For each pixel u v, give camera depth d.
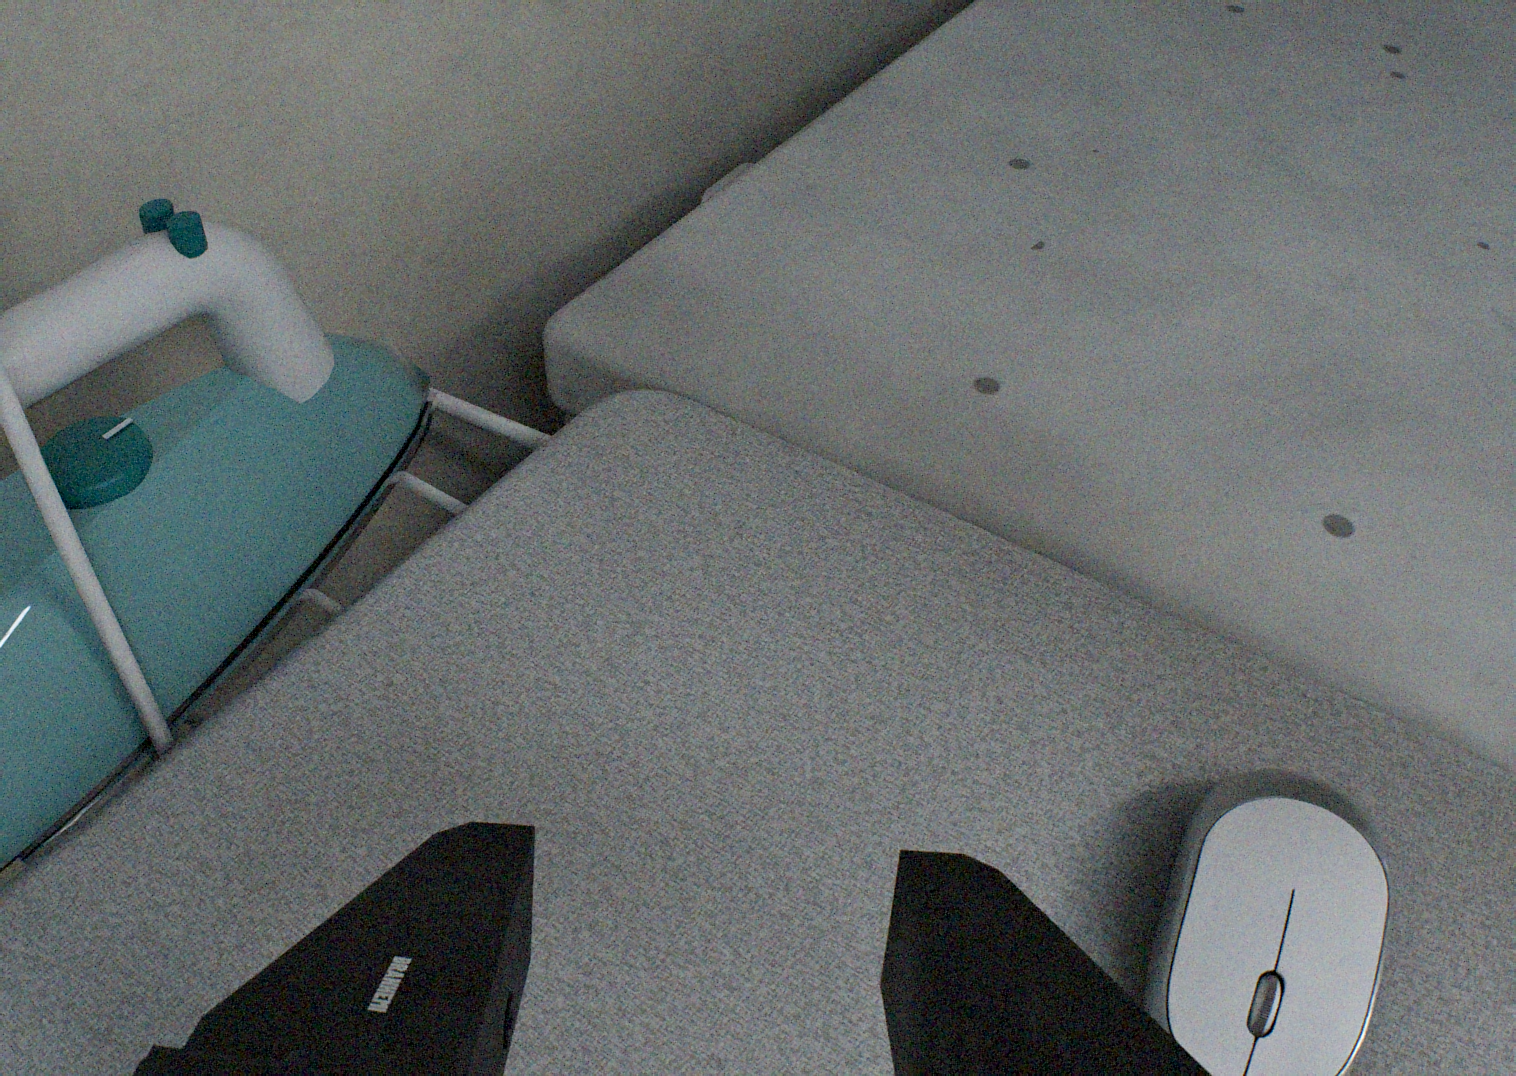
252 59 0.585
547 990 0.345
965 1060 0.147
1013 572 0.441
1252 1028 0.286
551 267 0.809
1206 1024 0.290
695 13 0.826
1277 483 0.497
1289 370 0.549
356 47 0.628
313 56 0.610
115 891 0.382
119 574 0.424
